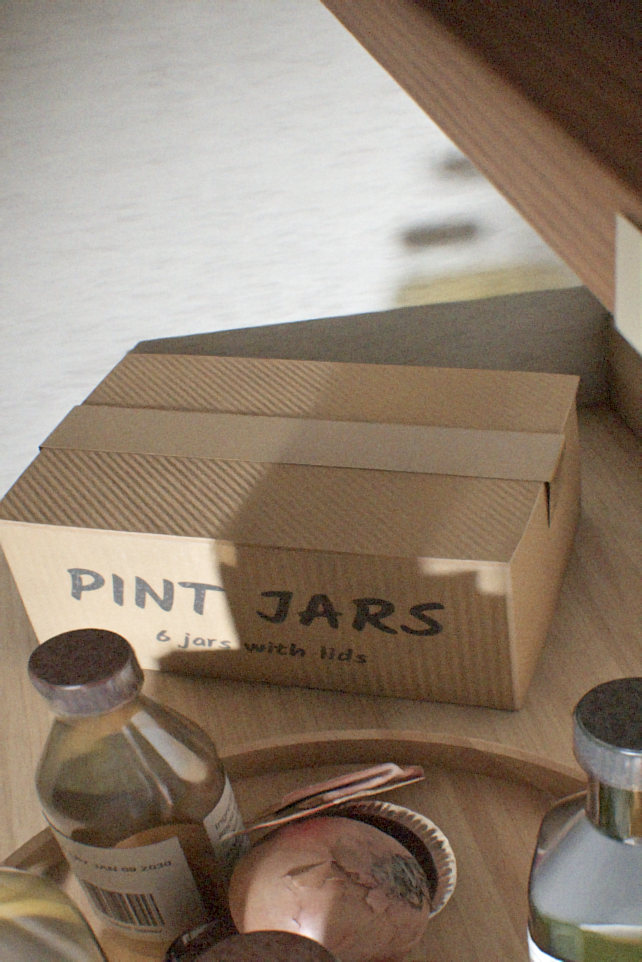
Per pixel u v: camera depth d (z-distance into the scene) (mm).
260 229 866
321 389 829
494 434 770
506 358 973
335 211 867
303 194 854
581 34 216
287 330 923
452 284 921
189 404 829
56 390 923
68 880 660
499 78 204
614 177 171
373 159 846
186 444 792
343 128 828
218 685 803
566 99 194
